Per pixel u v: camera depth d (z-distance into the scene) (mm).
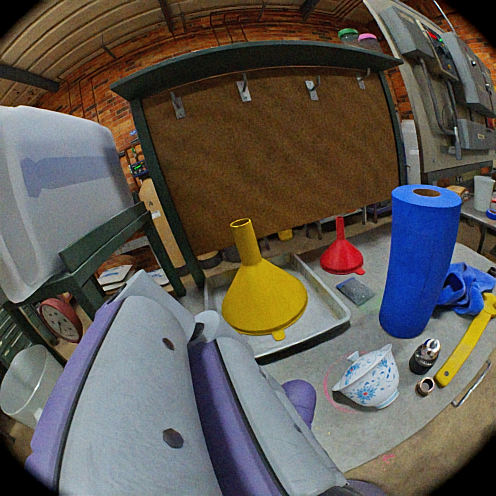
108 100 1683
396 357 209
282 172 470
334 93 393
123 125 1879
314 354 280
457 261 300
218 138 419
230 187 469
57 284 166
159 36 1393
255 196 485
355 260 438
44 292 167
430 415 94
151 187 1908
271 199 493
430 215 147
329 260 469
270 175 469
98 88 1563
